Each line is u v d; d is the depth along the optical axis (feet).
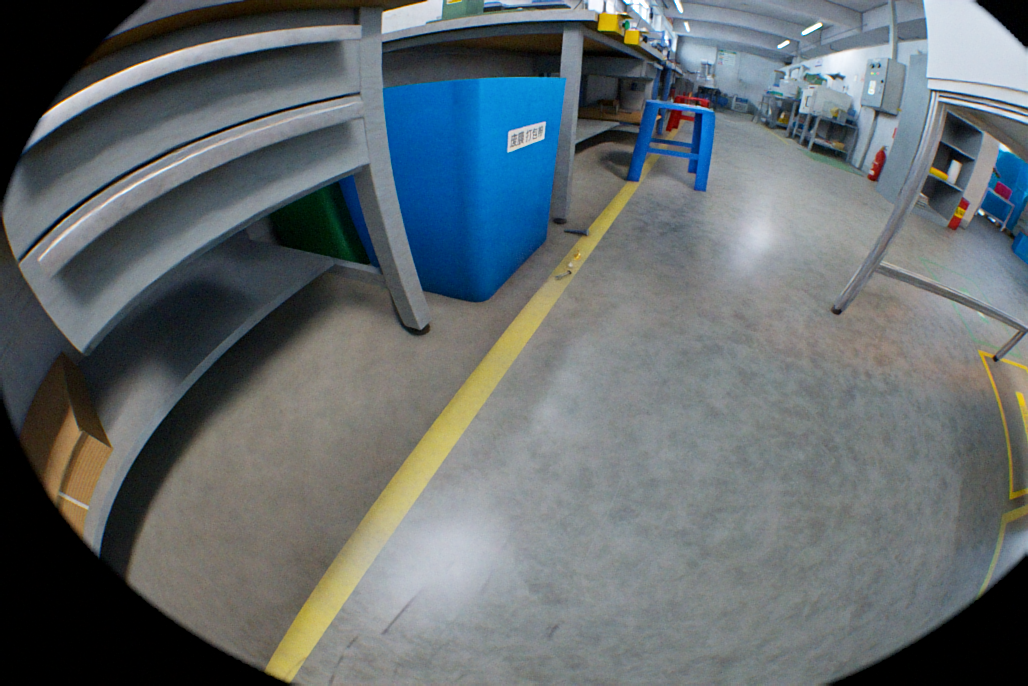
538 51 4.800
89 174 0.231
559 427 1.783
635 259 3.122
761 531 1.202
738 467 1.553
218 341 1.301
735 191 4.941
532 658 0.587
